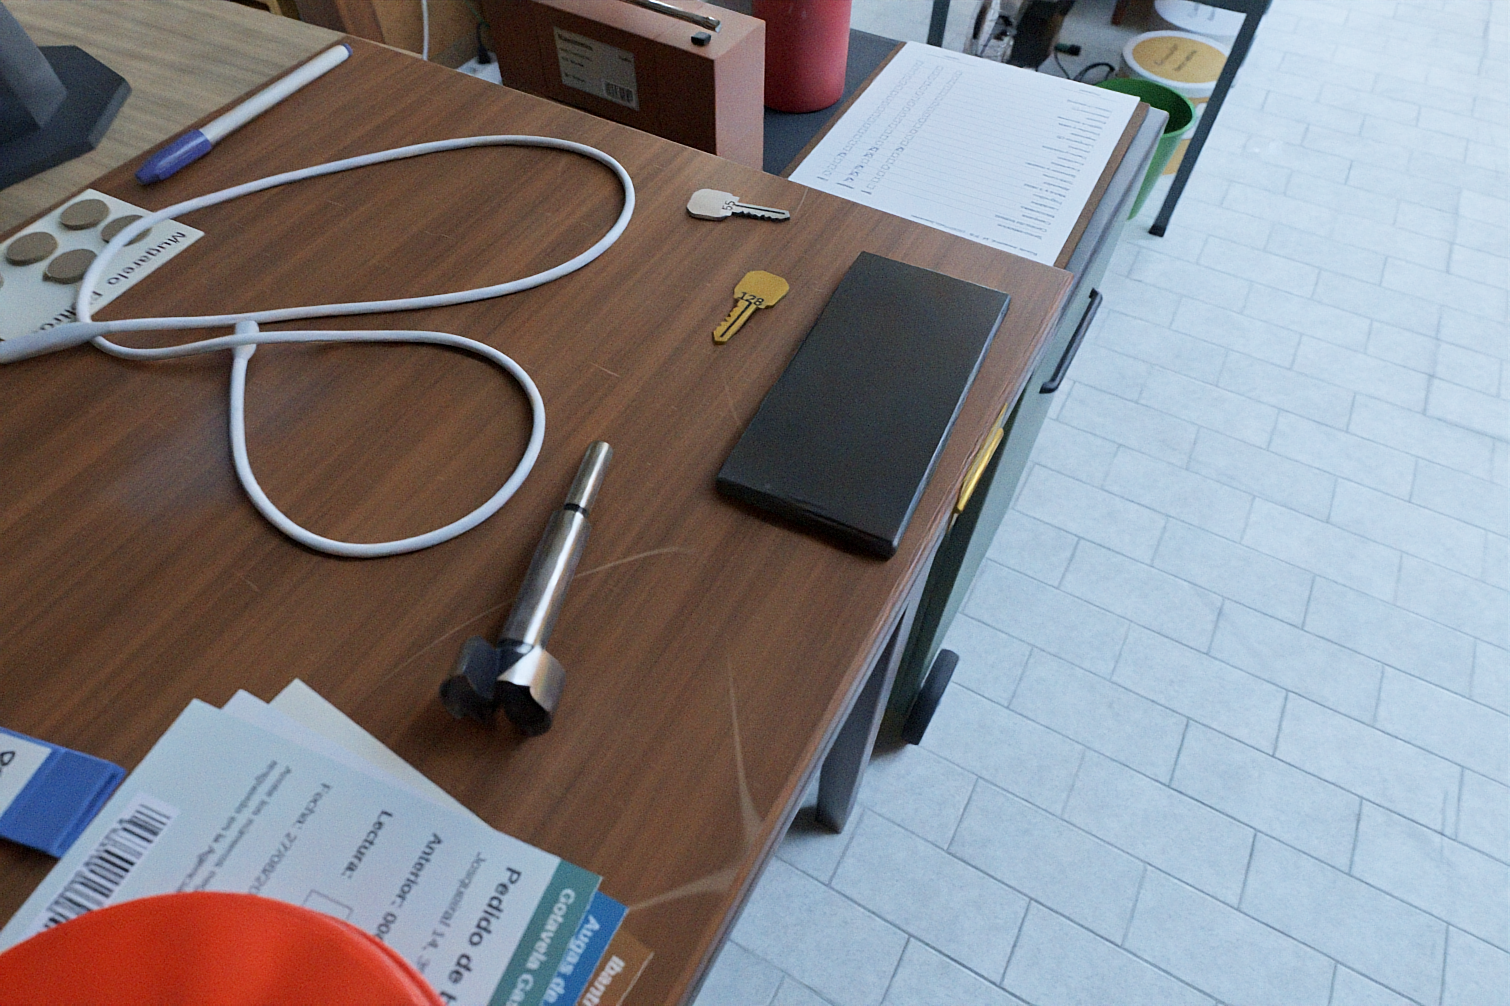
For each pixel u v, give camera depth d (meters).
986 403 0.361
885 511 0.317
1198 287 1.552
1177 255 1.605
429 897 0.246
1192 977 0.909
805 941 0.929
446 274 0.409
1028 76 0.760
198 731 0.275
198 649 0.294
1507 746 1.056
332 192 0.447
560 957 0.237
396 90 0.505
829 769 0.846
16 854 0.255
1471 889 0.960
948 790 1.025
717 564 0.314
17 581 0.310
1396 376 1.423
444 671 0.290
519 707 0.260
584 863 0.254
